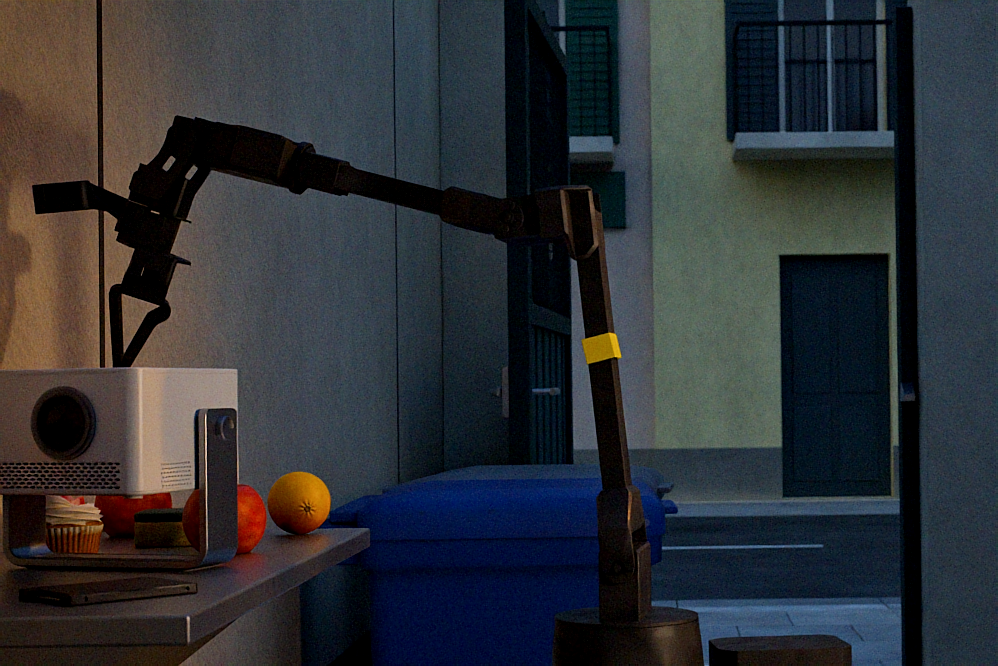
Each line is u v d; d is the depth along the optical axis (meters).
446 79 4.887
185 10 2.231
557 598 2.661
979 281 4.891
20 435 1.319
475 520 2.636
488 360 4.878
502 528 2.638
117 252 1.935
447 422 4.875
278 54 2.785
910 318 5.039
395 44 4.062
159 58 2.111
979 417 4.887
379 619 2.655
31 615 1.104
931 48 4.898
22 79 1.650
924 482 4.935
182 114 2.211
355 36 3.514
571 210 1.464
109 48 1.916
